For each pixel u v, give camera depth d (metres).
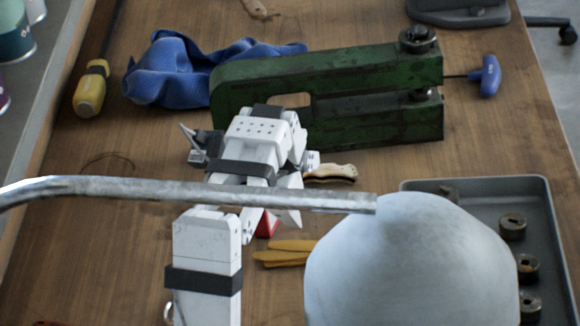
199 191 0.674
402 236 0.675
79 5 1.308
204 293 0.874
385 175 1.308
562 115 2.946
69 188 0.672
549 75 3.118
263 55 1.454
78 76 1.582
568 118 2.932
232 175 0.937
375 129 1.339
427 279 0.664
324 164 1.313
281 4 1.704
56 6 1.270
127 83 1.445
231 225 0.860
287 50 1.470
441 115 1.332
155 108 1.487
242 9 1.703
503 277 0.692
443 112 1.330
